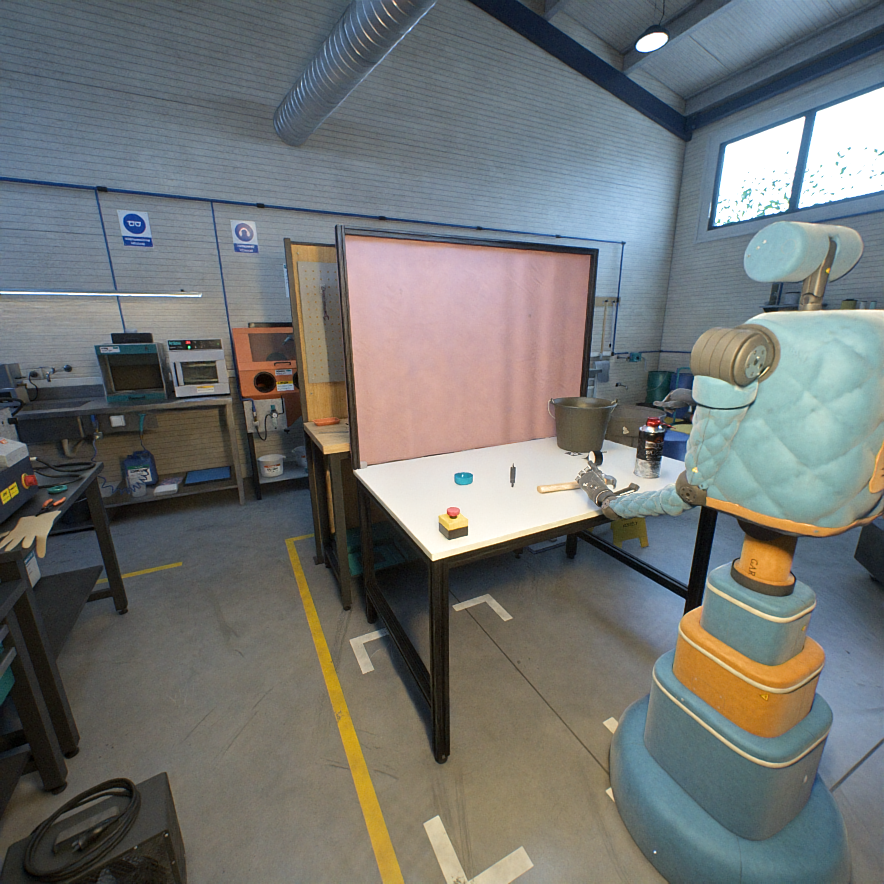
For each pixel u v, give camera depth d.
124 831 0.950
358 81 2.758
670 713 1.143
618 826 1.213
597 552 2.684
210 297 3.679
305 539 2.905
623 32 4.621
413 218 4.295
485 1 4.044
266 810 1.267
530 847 1.167
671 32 4.416
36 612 1.306
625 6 4.309
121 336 3.245
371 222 4.123
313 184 3.825
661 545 2.758
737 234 5.227
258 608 2.189
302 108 3.134
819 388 0.739
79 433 2.984
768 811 0.996
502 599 2.234
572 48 4.551
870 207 4.149
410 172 4.176
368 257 1.710
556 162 4.869
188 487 3.405
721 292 5.513
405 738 1.483
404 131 4.062
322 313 2.241
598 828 1.209
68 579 1.943
